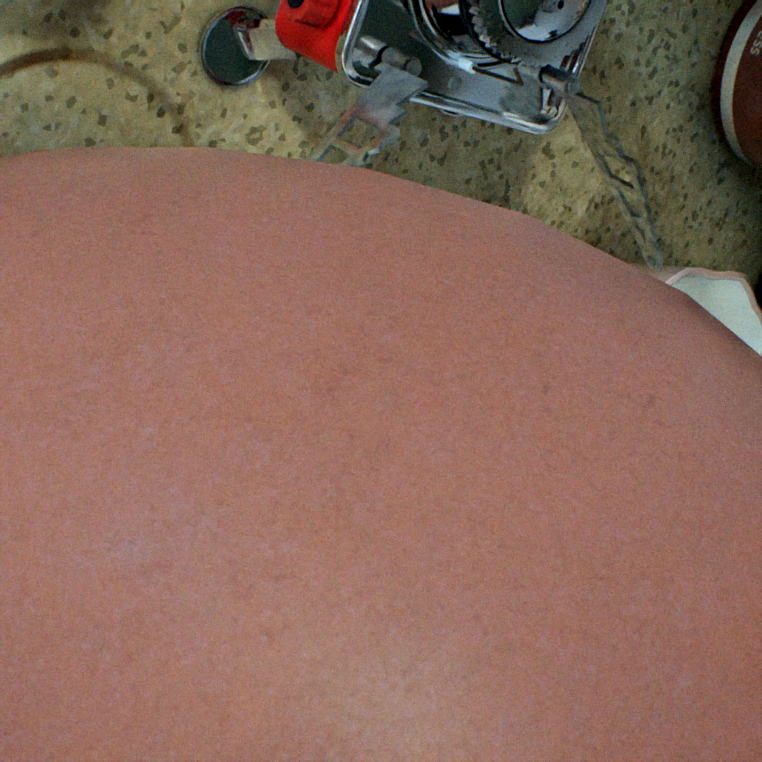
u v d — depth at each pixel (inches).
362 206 2.76
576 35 16.08
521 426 2.39
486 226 2.81
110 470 2.30
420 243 2.68
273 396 2.35
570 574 2.27
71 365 2.40
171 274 2.52
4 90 15.72
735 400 2.66
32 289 2.52
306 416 2.34
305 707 2.16
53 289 2.51
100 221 2.64
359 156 14.63
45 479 2.31
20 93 15.84
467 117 19.71
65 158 2.92
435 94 16.37
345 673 2.17
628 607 2.27
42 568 2.26
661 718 2.24
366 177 2.94
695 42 21.61
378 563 2.22
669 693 2.26
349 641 2.18
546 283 2.68
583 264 2.82
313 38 15.80
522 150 20.55
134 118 16.82
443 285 2.58
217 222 2.64
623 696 2.23
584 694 2.20
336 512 2.26
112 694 2.20
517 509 2.30
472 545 2.26
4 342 2.45
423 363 2.42
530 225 2.93
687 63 21.70
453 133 19.69
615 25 20.52
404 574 2.22
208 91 17.23
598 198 21.85
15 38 15.52
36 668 2.22
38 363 2.41
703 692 2.28
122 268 2.53
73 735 2.20
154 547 2.24
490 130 20.04
